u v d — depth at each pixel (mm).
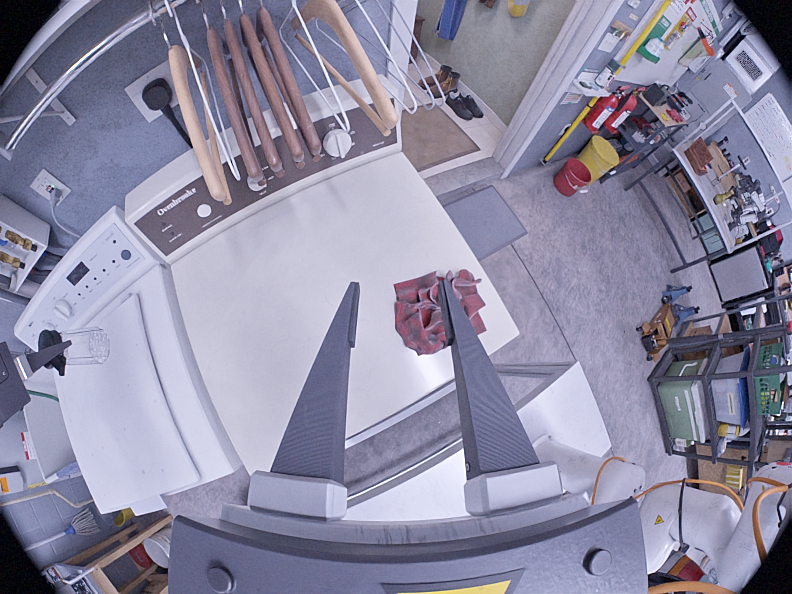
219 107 459
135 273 494
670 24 422
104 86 206
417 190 628
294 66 471
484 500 55
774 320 1044
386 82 501
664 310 1591
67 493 539
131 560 669
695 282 1857
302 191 602
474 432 71
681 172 2065
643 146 1337
